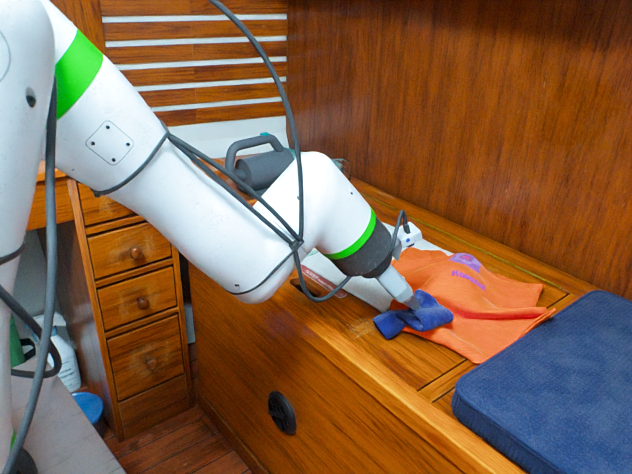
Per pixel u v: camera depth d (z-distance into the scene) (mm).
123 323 1242
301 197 682
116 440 1382
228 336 1212
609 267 1062
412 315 917
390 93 1403
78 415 806
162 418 1435
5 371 415
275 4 1620
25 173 352
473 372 780
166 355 1360
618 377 766
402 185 1459
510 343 908
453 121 1268
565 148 1069
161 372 1371
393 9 1319
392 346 899
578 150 1049
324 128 1658
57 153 516
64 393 846
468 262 1026
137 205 594
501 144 1183
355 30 1441
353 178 1593
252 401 1204
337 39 1506
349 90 1523
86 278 1142
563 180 1091
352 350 853
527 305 993
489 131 1198
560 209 1113
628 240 1019
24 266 1524
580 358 805
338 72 1539
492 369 784
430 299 947
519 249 1218
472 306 941
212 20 1560
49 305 366
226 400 1334
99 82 507
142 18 1480
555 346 833
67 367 1484
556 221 1127
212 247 650
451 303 950
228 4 1560
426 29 1258
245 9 1588
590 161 1036
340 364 860
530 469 668
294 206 709
